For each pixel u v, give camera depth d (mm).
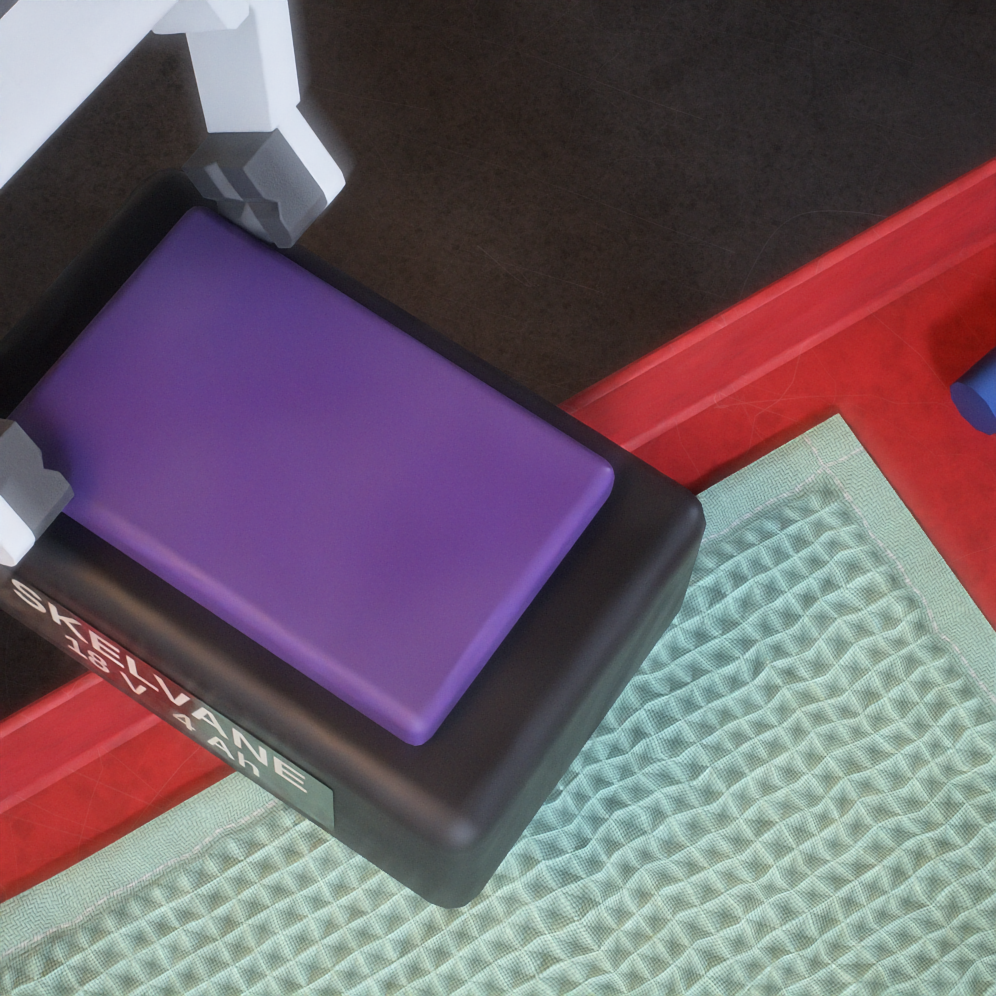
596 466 400
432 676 384
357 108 1521
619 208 1490
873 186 1490
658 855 469
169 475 395
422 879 407
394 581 390
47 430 398
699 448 503
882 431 504
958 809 470
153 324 406
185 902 468
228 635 395
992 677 480
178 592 398
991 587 490
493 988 460
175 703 412
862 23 1534
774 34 1532
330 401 402
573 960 462
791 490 496
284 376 404
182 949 465
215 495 394
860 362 510
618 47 1532
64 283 421
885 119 1508
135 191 431
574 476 399
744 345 495
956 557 493
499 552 393
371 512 394
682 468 502
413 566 391
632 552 405
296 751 393
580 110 1516
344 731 390
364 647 385
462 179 1501
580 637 398
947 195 490
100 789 480
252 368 404
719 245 1479
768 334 497
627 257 1477
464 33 1539
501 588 390
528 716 392
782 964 460
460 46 1536
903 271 510
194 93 1529
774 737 477
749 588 488
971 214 504
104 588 398
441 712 384
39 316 418
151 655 399
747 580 489
